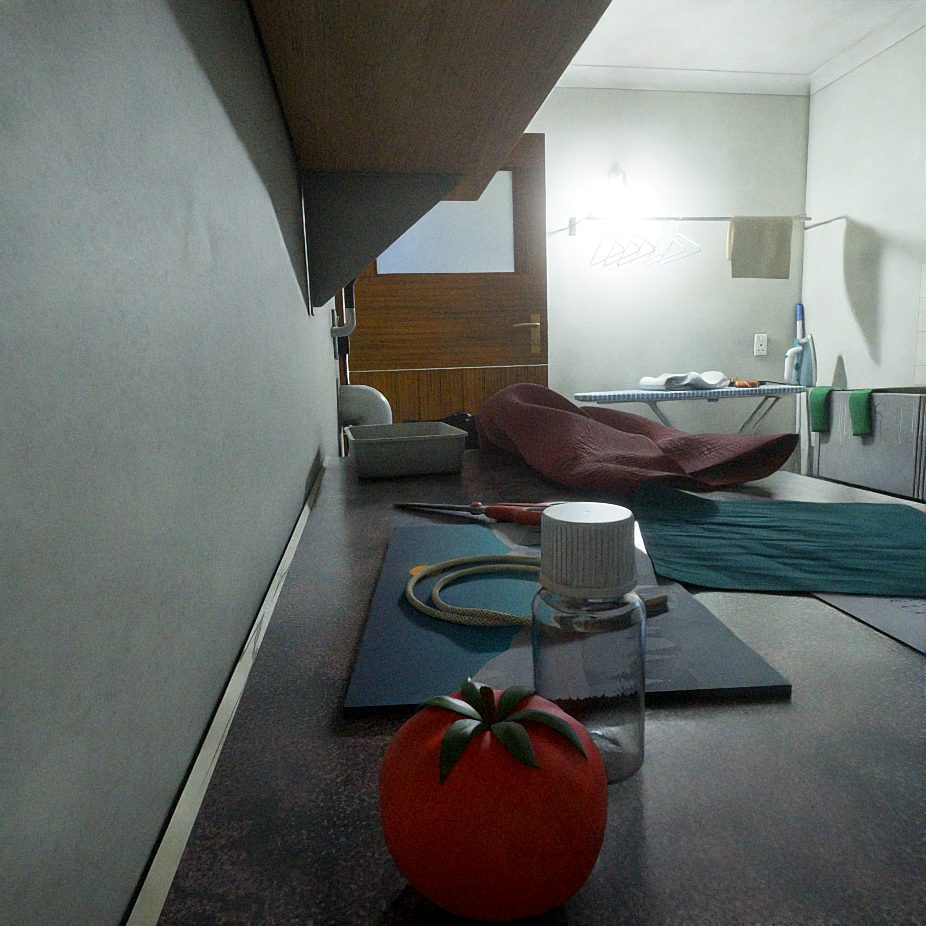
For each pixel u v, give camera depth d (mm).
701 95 3198
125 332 167
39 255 124
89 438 142
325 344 1115
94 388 146
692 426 3440
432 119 613
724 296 3366
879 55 2852
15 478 111
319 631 308
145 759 165
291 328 575
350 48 473
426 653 272
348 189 777
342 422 1505
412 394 2612
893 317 2856
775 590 338
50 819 117
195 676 213
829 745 204
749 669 248
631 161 3186
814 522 471
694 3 2528
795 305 3440
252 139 406
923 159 2662
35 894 110
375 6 420
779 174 3323
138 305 179
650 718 223
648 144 3189
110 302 158
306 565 415
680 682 240
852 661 259
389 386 2592
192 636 213
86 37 153
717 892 149
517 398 827
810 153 3314
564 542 182
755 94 3243
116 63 172
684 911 145
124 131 175
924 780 186
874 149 2908
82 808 129
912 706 225
